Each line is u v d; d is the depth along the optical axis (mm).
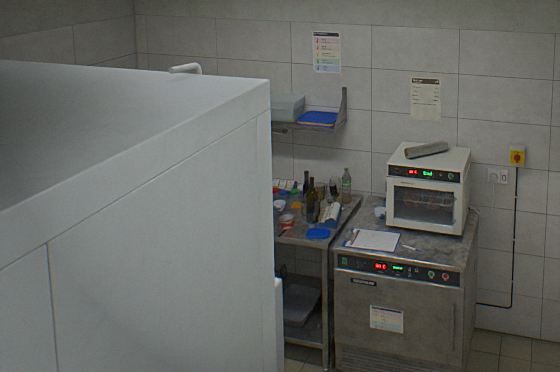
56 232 868
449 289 3199
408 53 3856
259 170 1498
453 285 3186
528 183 3764
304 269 4307
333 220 3597
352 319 3390
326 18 3977
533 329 3895
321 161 4142
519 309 3902
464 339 3308
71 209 894
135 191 1036
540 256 3813
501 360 3700
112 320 993
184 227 1187
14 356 806
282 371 1726
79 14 3869
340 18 3950
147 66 4424
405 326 3304
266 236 1555
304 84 4092
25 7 3462
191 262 1217
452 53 3776
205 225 1263
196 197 1224
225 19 4187
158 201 1101
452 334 3172
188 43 4299
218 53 4243
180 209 1170
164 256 1126
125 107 1267
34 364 840
